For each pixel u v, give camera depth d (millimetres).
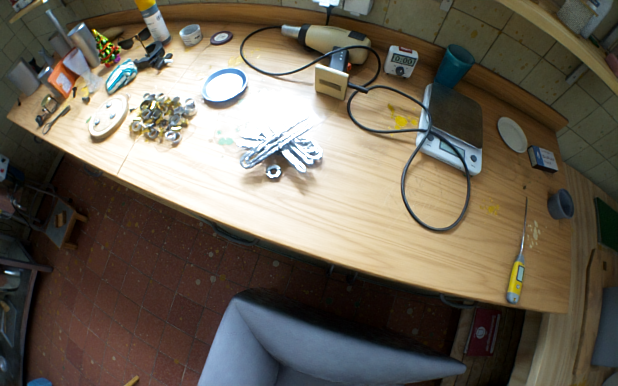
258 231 409
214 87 514
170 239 1261
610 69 184
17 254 914
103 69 570
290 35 553
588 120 441
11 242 950
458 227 424
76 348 929
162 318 1097
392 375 484
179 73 545
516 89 508
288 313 553
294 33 543
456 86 565
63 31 479
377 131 480
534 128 541
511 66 474
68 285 1080
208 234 1288
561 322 409
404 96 534
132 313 1085
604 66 177
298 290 1205
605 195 572
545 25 191
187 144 466
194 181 437
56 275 1089
